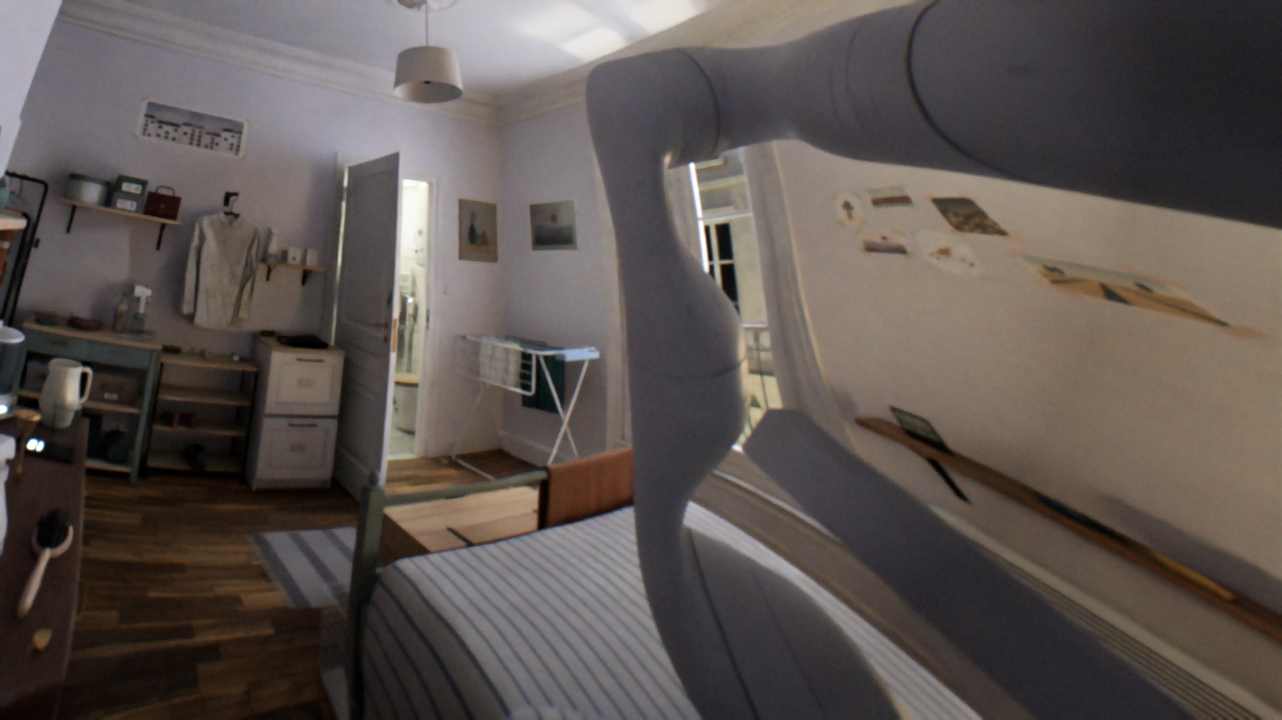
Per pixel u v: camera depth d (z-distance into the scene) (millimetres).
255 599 1323
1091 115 97
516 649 731
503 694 663
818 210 1822
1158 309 1194
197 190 3340
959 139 115
